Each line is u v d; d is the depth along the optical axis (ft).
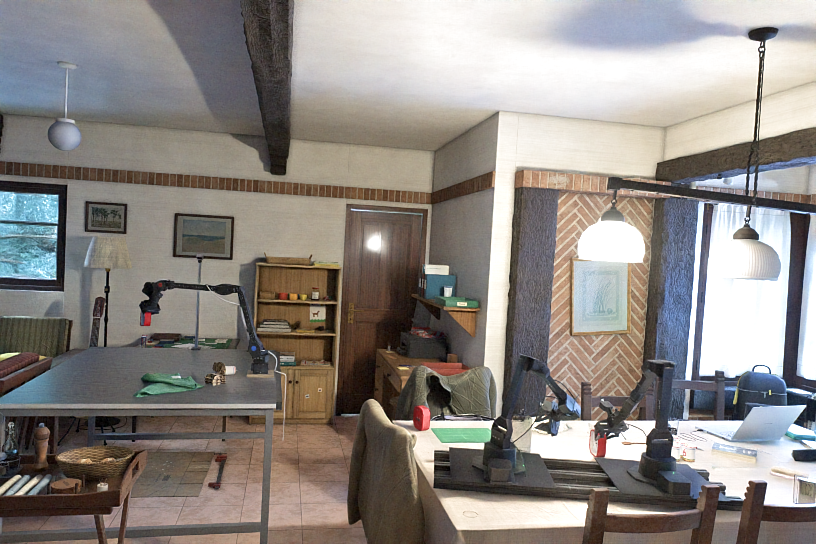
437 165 19.143
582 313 14.157
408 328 19.758
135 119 16.975
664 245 14.034
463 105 13.332
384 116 14.863
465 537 6.309
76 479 7.169
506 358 13.757
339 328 19.254
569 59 9.887
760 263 7.993
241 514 11.965
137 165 17.903
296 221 18.843
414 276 19.712
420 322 19.322
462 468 7.635
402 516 7.261
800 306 15.215
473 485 7.320
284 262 17.860
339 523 11.807
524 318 13.536
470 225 15.387
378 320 19.560
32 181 17.399
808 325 14.828
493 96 12.442
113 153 17.765
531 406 13.674
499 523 6.477
